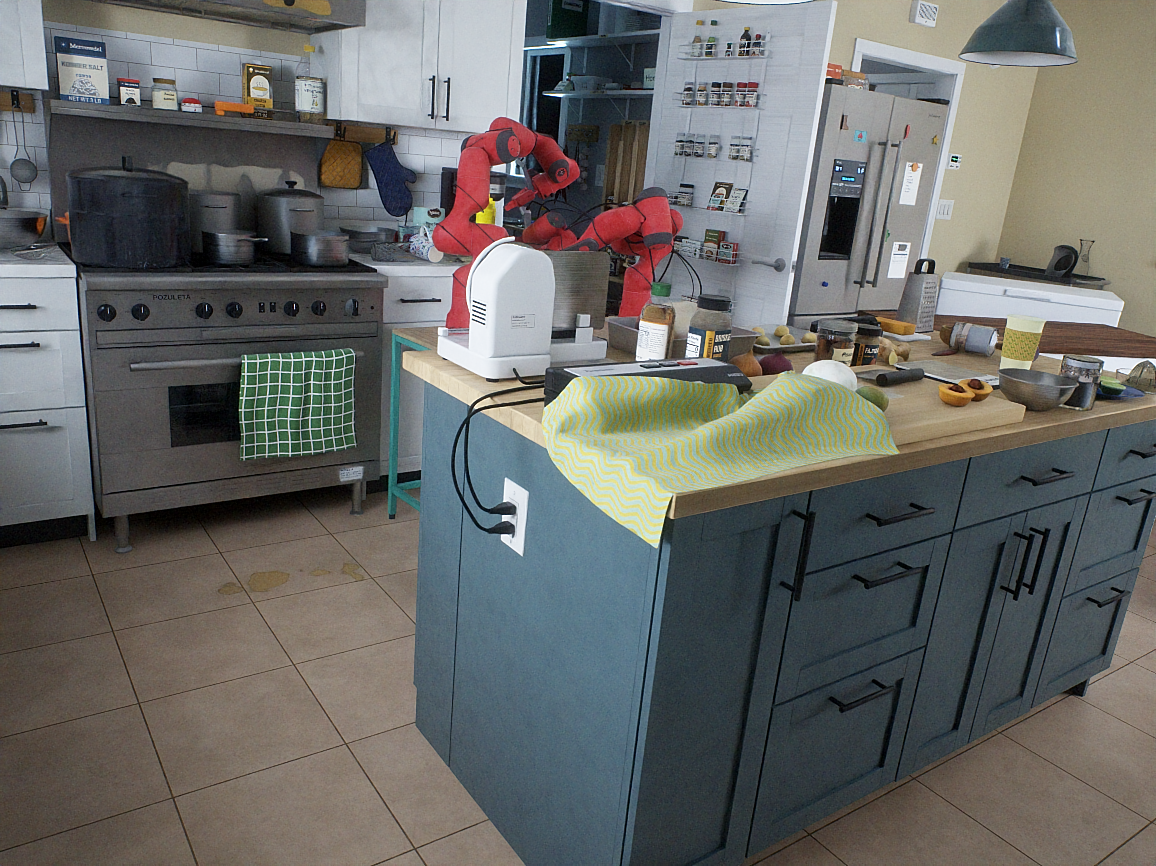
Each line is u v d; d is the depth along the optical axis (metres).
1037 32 1.994
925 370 2.103
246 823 1.805
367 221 3.723
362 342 3.070
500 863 1.762
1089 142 5.912
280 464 3.030
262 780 1.928
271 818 1.824
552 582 1.570
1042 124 6.148
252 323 2.845
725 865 1.641
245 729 2.086
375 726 2.138
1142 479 2.228
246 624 2.525
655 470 1.309
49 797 1.826
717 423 1.386
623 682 1.424
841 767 1.798
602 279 1.926
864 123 4.144
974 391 1.775
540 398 1.625
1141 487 2.238
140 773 1.916
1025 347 2.201
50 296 2.624
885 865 1.848
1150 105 5.596
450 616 1.928
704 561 1.363
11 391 2.646
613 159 5.363
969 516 1.778
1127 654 2.808
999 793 2.102
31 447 2.720
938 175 5.828
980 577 1.900
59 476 2.789
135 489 2.783
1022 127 6.232
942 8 5.396
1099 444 2.024
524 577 1.649
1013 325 2.206
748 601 1.457
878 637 1.730
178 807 1.831
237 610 2.594
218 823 1.798
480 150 2.932
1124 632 2.951
